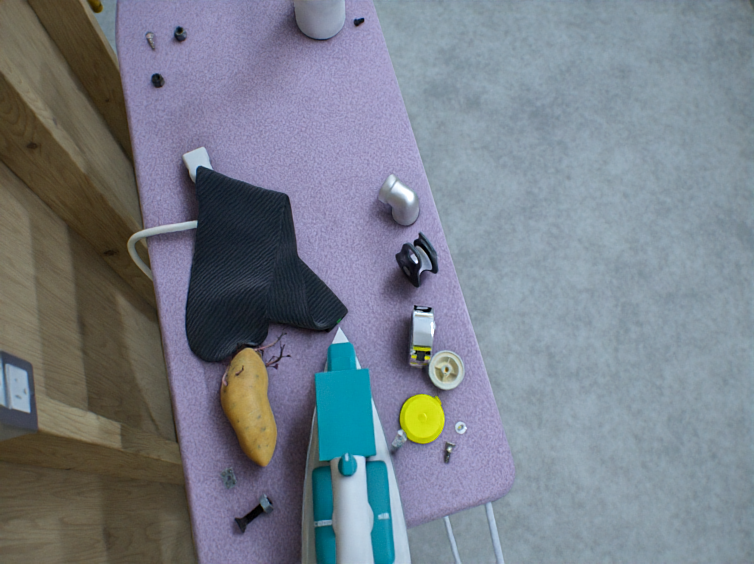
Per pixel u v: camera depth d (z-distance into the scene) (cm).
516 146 182.9
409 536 150.2
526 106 187.0
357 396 63.3
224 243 76.2
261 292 72.7
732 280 172.8
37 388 86.2
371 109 83.6
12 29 107.7
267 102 83.3
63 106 125.3
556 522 152.3
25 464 77.9
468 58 191.3
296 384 72.3
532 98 187.9
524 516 152.5
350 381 63.7
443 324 75.1
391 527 64.1
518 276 170.9
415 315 69.3
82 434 75.5
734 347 167.2
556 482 155.1
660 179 181.4
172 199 78.6
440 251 77.9
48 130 88.4
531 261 172.3
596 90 189.6
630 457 157.6
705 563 150.8
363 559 53.8
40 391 86.9
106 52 135.2
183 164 80.1
